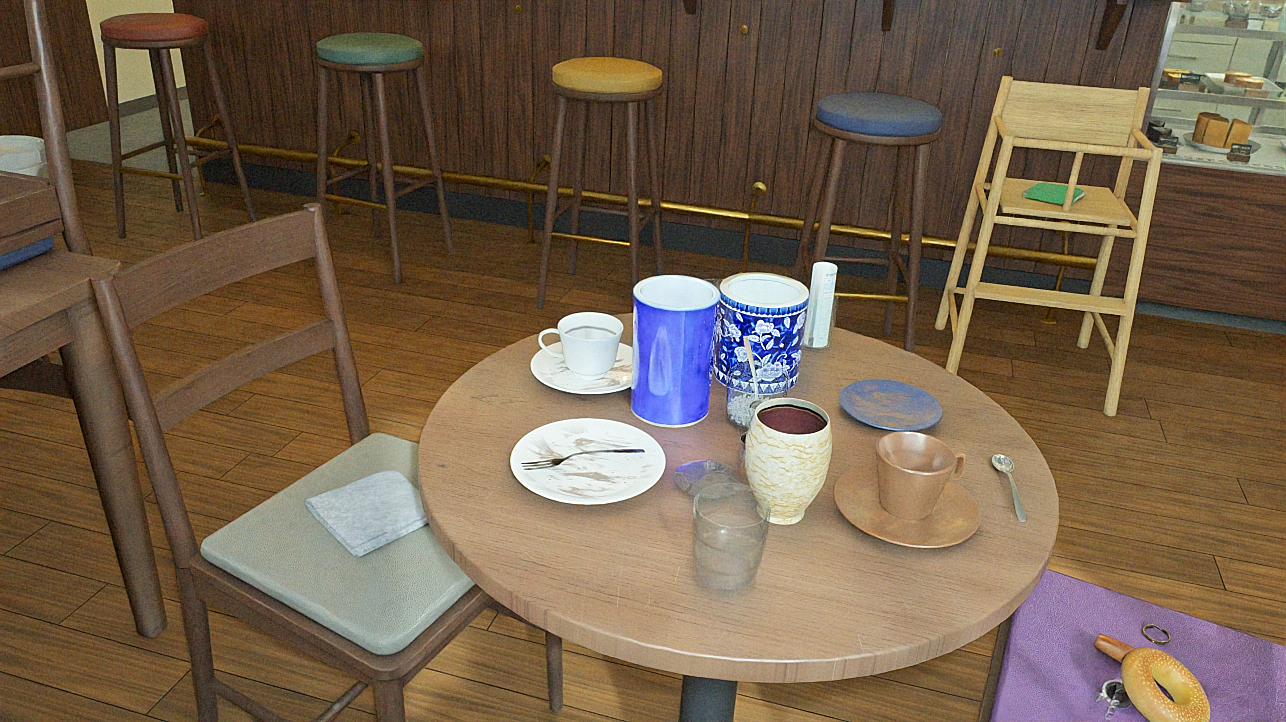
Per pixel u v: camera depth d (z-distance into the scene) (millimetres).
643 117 3438
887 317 2999
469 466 1030
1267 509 2269
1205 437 2555
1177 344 3068
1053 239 3216
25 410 2412
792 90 3254
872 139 2458
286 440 2344
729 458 1067
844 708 1671
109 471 1582
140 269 1225
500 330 2939
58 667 1674
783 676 805
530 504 975
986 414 1180
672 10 3256
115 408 1556
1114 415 2636
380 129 3044
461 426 1101
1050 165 3122
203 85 3900
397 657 1172
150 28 3135
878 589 883
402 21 3546
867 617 849
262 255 1400
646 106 2992
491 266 3392
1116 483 2339
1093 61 2964
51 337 1432
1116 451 2471
